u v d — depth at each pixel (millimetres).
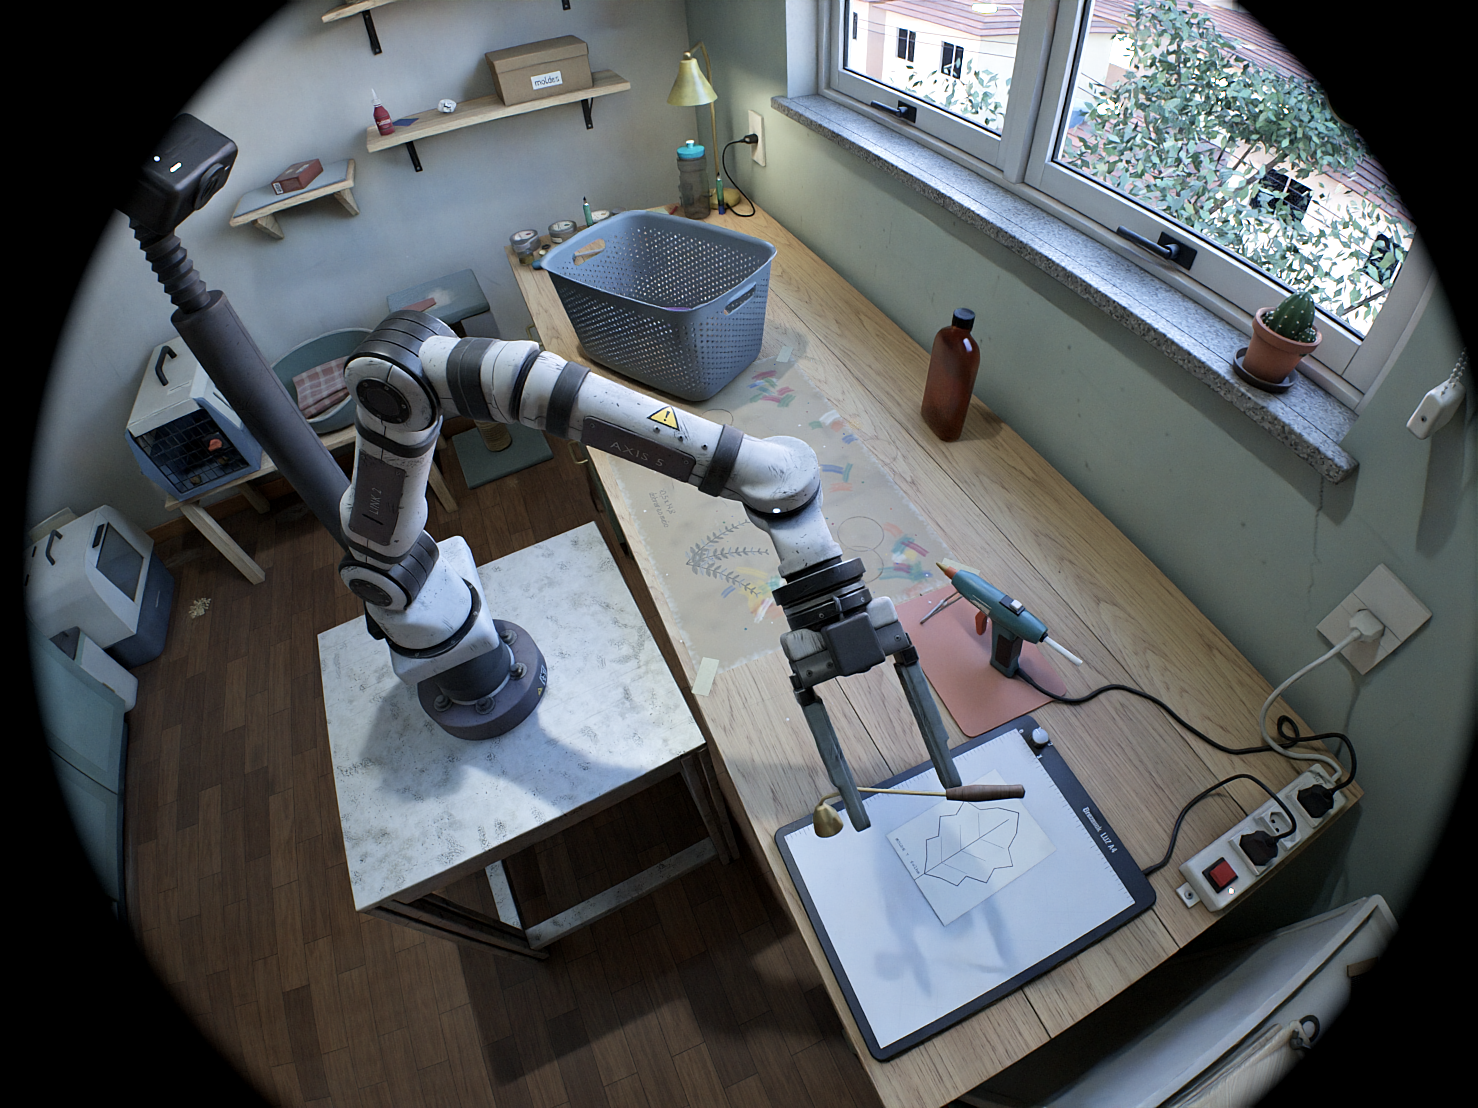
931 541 921
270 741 1559
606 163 1848
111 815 1317
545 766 819
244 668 1701
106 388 1606
